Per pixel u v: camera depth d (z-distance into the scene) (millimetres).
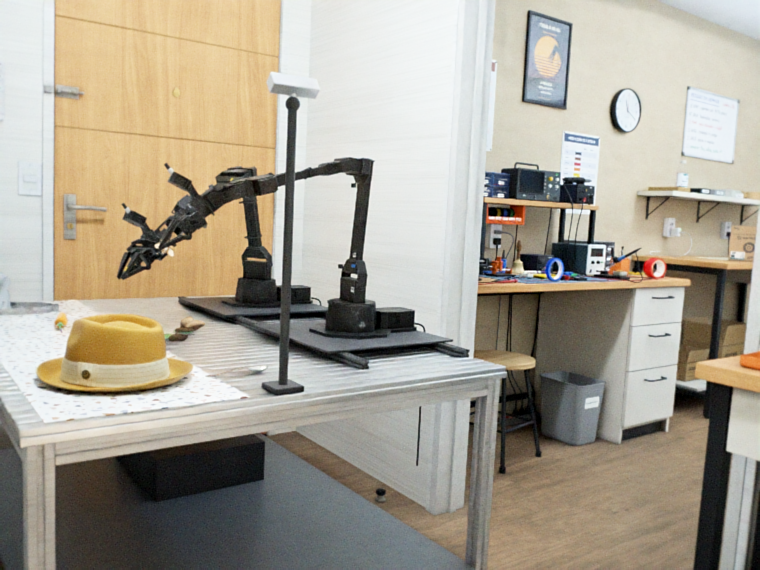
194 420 1142
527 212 3605
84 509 1814
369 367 1509
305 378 1381
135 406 1126
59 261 2593
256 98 2978
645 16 3997
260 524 1781
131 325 1273
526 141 3541
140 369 1235
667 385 3464
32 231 2527
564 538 2289
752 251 3997
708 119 4486
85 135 2595
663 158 4256
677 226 4428
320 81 3026
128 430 1078
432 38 2397
